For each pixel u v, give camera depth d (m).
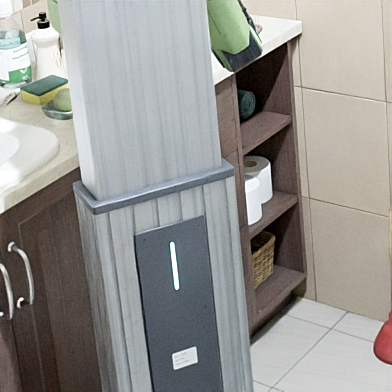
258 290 3.178
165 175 1.960
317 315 3.240
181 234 1.982
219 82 2.797
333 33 2.979
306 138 3.142
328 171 3.129
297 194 3.164
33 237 2.337
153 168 1.947
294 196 3.164
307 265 3.283
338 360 3.031
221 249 2.024
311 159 3.153
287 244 3.244
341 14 2.945
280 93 3.092
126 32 1.864
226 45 2.280
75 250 2.443
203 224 1.994
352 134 3.041
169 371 2.045
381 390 2.893
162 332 2.018
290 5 3.037
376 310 3.175
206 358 2.069
